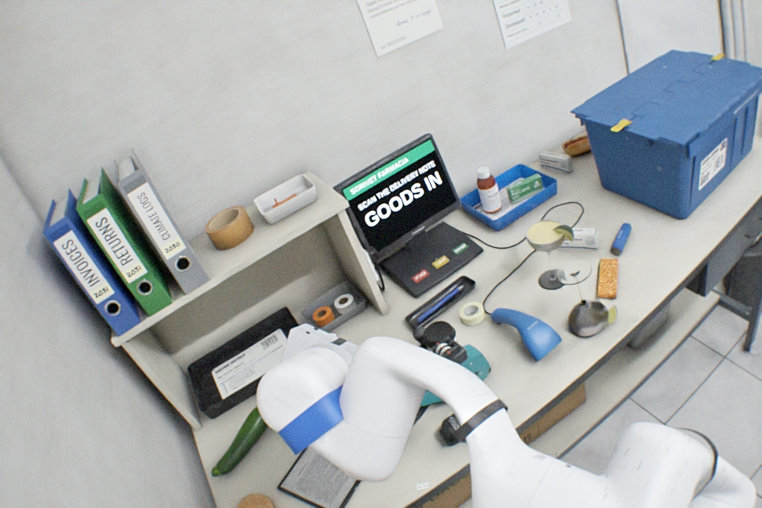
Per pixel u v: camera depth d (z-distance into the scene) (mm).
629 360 1677
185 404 1121
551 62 1511
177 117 1078
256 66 1119
